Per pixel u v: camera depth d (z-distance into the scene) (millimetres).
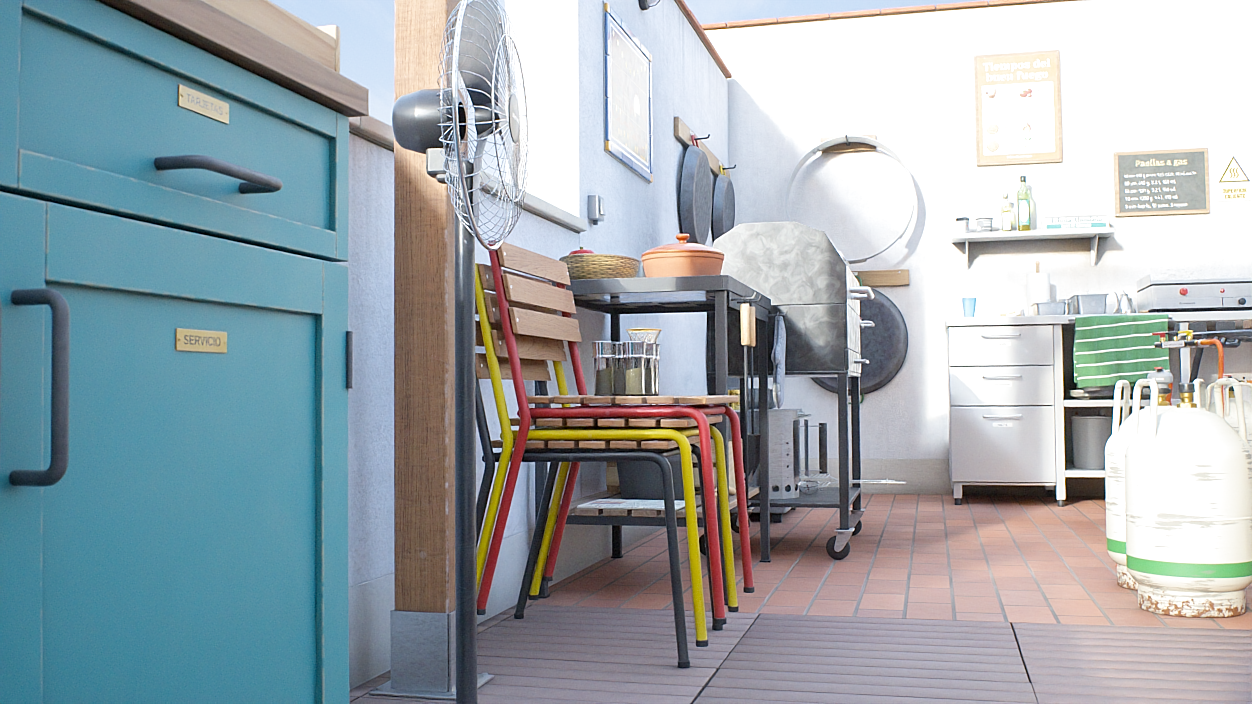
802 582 3403
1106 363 5358
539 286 2651
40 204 799
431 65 2211
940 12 6312
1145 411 3236
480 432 2453
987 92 6220
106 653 867
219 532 1011
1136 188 6012
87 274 844
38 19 810
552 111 3777
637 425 2399
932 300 6271
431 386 2187
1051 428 5500
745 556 2717
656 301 3708
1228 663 2324
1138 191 6009
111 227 870
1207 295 5468
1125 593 3144
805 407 6423
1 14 766
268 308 1085
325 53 1184
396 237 2217
